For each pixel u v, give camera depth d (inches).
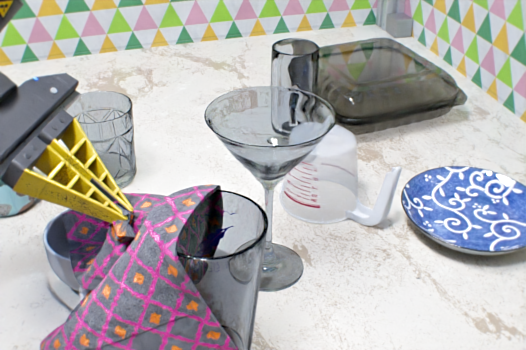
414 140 36.11
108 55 45.88
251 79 42.49
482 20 40.61
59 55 45.37
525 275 26.73
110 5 44.69
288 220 29.90
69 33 44.80
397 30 48.77
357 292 25.94
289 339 23.82
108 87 41.40
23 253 27.64
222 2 47.00
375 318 24.73
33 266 26.95
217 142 35.70
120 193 21.29
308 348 23.45
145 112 38.56
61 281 26.23
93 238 25.10
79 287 24.50
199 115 38.29
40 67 44.07
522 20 36.88
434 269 27.10
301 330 24.20
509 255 27.84
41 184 19.72
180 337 20.00
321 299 25.60
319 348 23.46
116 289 19.75
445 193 30.95
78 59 45.30
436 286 26.22
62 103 22.02
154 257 19.09
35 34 44.10
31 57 44.82
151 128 36.95
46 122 21.18
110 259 21.33
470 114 38.92
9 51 44.13
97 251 23.95
